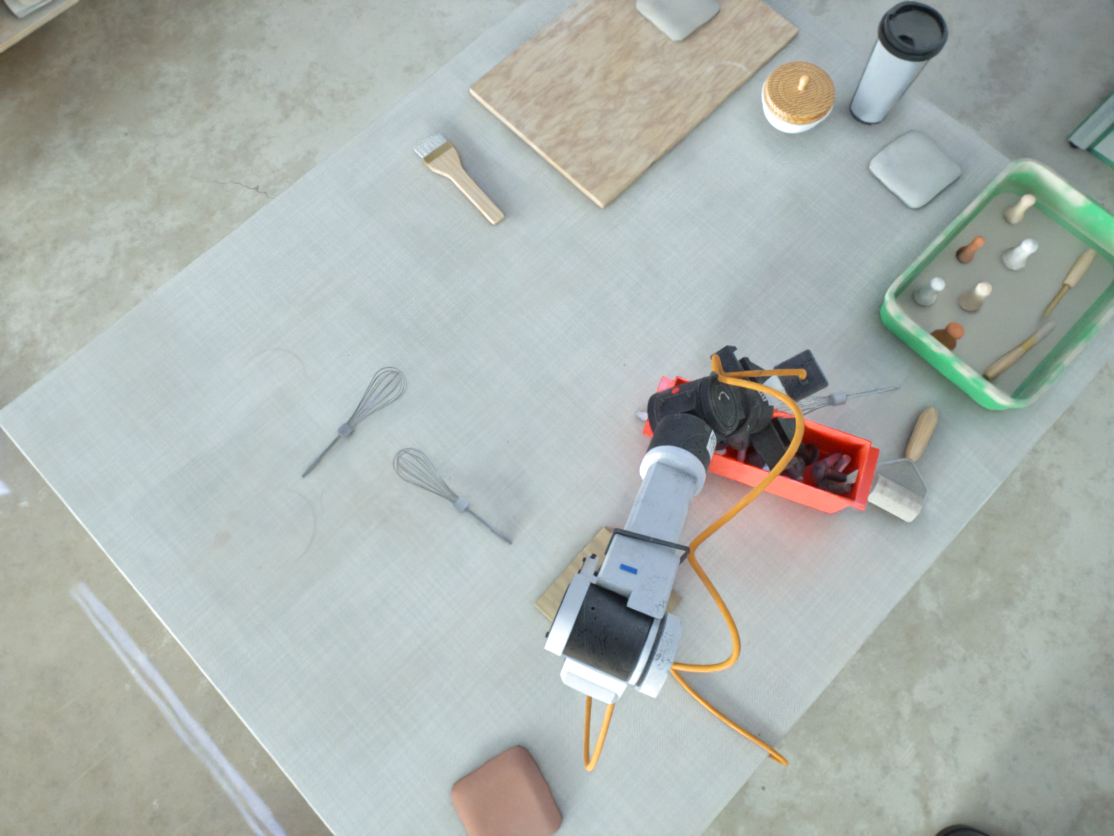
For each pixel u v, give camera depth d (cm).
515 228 115.9
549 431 106.6
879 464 103.2
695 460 66.7
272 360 109.7
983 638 181.1
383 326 111.2
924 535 102.3
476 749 94.7
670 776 93.8
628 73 122.6
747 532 102.5
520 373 109.1
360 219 116.4
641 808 92.8
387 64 229.0
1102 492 191.2
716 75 122.5
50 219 213.8
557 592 99.2
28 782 172.4
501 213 115.7
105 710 176.7
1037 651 180.2
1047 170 111.7
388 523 102.9
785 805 170.7
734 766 94.1
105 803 171.1
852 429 106.6
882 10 234.5
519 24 126.9
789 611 99.5
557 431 106.6
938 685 178.0
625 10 126.3
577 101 121.1
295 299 112.5
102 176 217.8
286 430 106.7
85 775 172.8
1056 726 175.5
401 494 104.0
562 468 105.0
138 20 233.6
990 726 175.5
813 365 79.6
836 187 117.9
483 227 115.9
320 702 96.3
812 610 99.5
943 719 175.9
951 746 174.3
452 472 104.9
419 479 104.6
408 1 235.8
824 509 101.9
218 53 230.1
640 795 93.2
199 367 109.4
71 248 211.2
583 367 109.4
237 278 113.5
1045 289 112.4
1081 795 171.4
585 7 126.4
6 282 208.2
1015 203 116.5
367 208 116.9
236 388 108.5
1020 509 189.9
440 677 97.2
